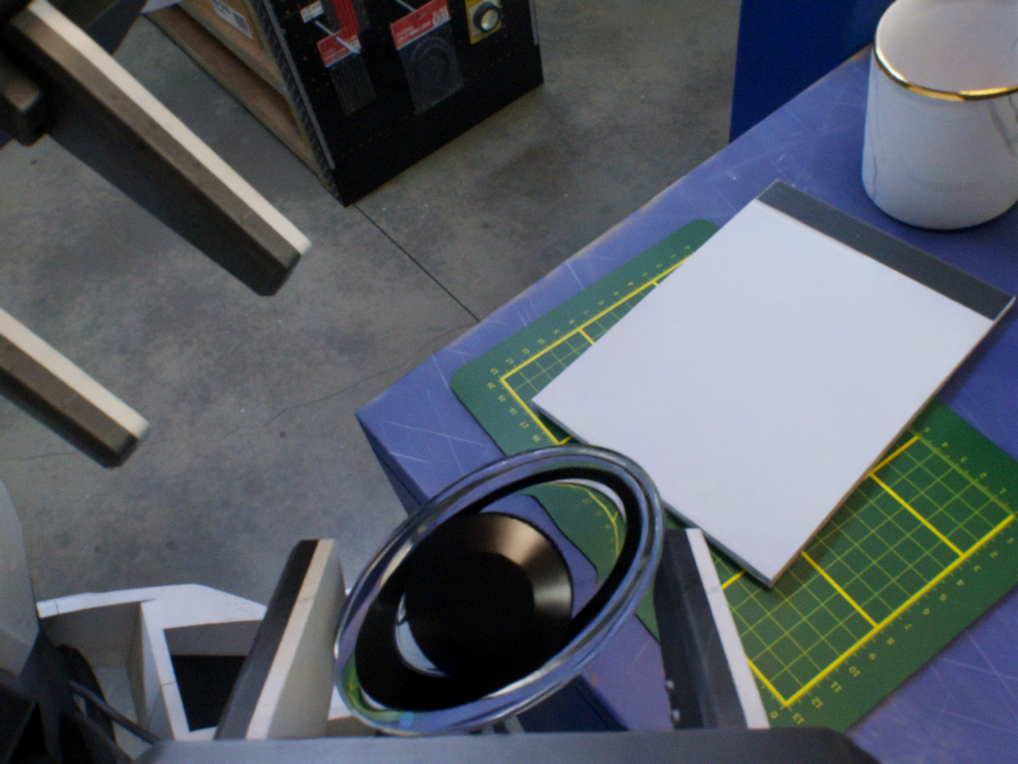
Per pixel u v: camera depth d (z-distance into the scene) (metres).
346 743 0.113
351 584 1.482
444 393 0.443
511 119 2.125
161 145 0.151
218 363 1.805
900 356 0.409
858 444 0.384
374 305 1.838
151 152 0.151
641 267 0.470
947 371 0.401
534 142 2.065
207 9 2.027
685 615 0.150
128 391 1.795
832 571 0.361
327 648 0.166
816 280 0.442
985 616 0.345
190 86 2.392
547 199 1.949
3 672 0.399
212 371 1.795
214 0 1.947
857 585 0.356
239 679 0.140
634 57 2.198
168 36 2.553
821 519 0.365
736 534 0.364
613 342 0.431
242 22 1.895
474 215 1.952
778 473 0.379
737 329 0.428
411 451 0.426
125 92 0.149
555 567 0.153
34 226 2.140
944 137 0.403
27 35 0.143
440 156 2.082
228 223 0.157
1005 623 0.343
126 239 2.066
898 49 0.445
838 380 0.405
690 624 0.147
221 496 1.618
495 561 0.153
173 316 1.900
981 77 0.459
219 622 0.665
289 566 0.167
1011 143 0.404
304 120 1.844
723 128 2.003
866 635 0.345
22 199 2.208
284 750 0.112
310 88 1.768
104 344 1.881
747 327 0.428
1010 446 0.385
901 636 0.343
